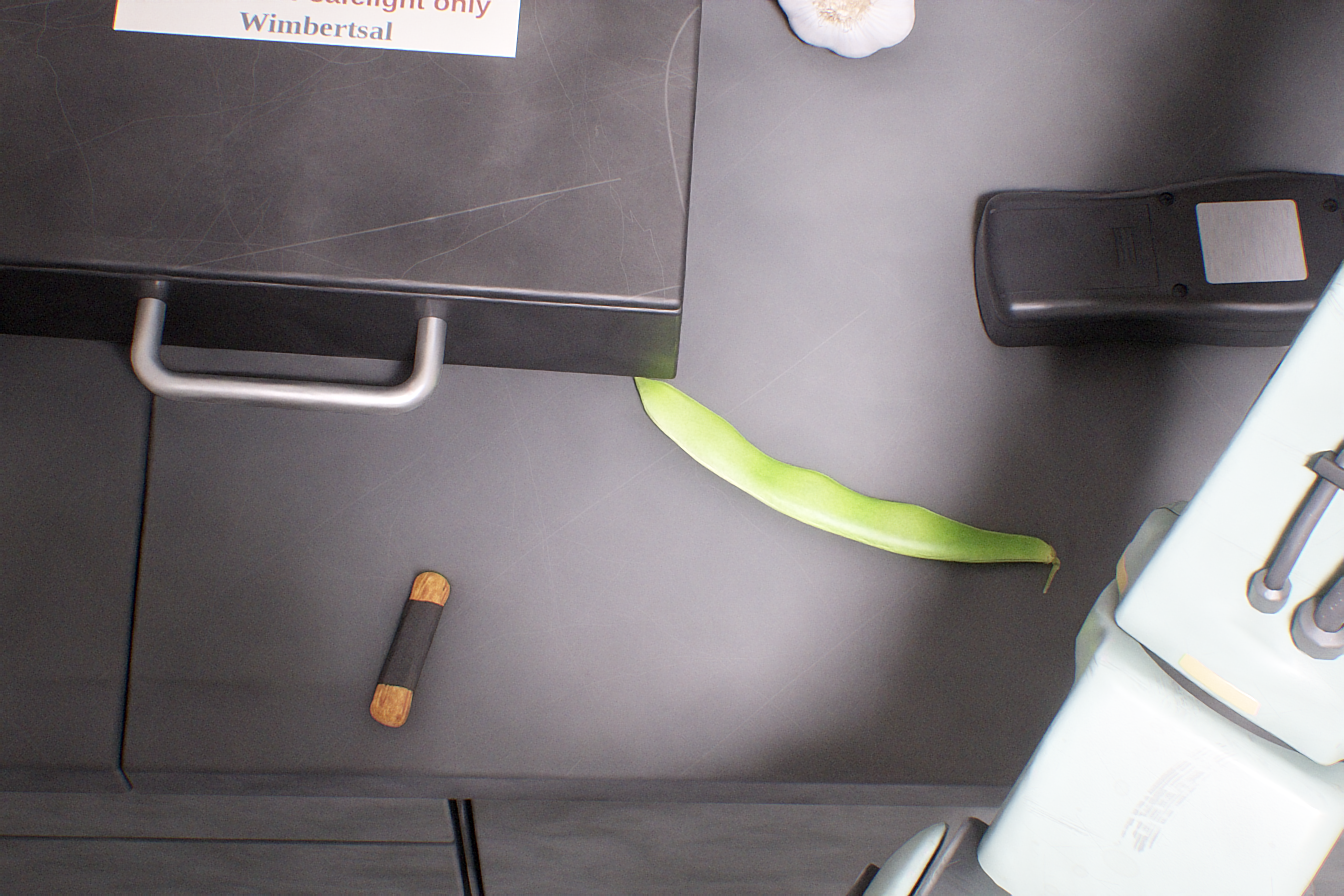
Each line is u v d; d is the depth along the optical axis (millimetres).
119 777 841
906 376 891
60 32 856
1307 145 929
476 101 851
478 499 870
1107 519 874
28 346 885
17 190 834
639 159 845
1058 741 572
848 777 838
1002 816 585
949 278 905
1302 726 561
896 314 899
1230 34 945
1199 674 567
